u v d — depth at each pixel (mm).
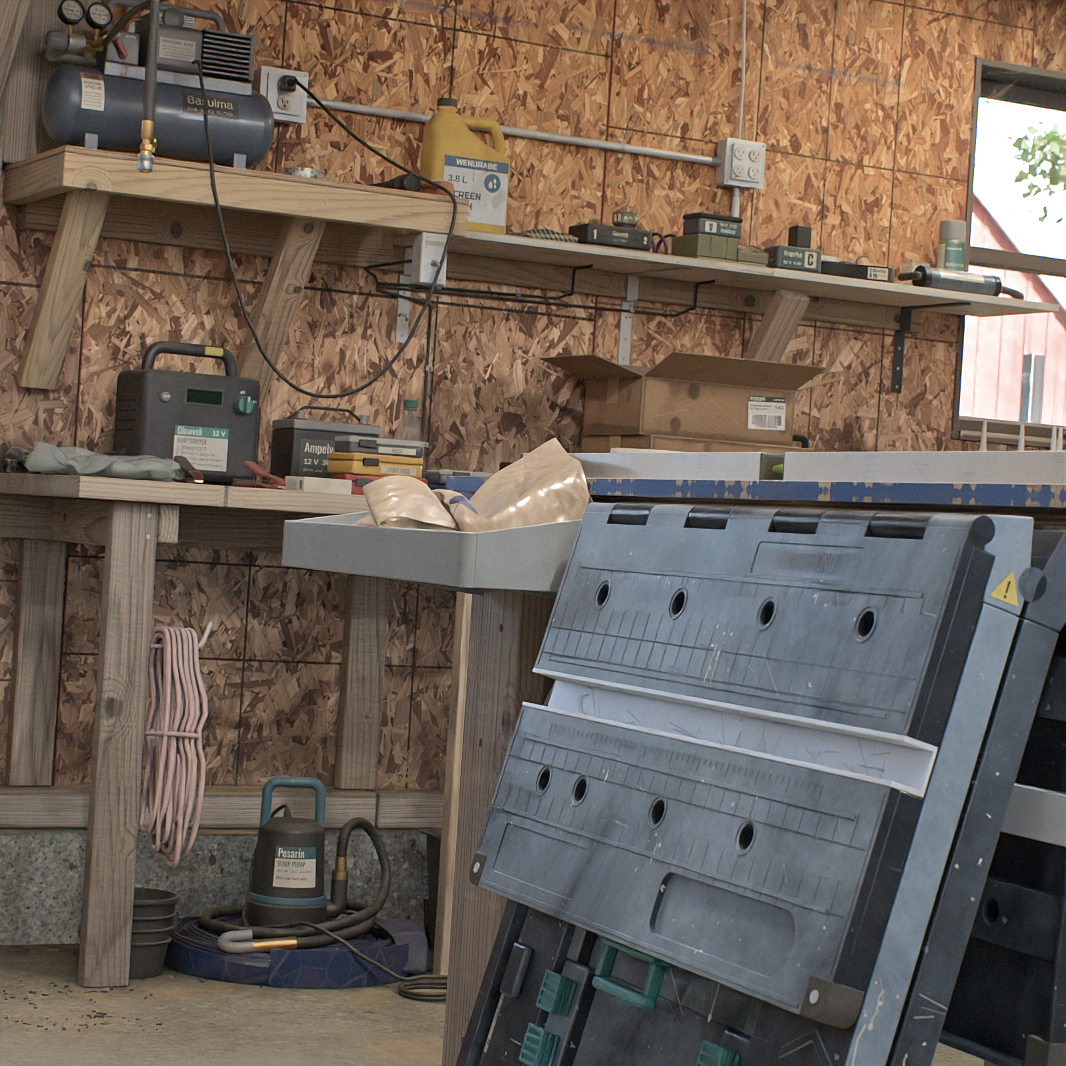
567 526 2523
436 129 5443
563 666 2388
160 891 4974
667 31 5935
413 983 4924
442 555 2531
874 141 6221
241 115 5152
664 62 5933
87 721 5320
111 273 5315
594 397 5637
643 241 5652
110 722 4734
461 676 5077
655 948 2054
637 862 2131
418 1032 4511
